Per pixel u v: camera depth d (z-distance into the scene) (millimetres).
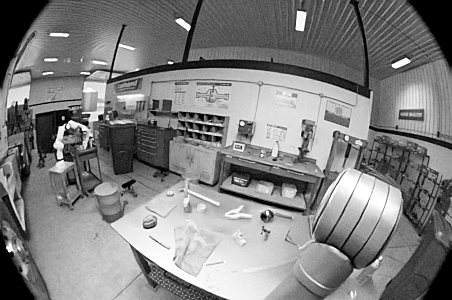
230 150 2588
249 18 3908
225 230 823
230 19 4143
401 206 66
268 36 5064
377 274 836
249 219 953
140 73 3616
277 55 6173
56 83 6455
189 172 2890
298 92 2490
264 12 3349
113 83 4233
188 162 3056
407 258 712
